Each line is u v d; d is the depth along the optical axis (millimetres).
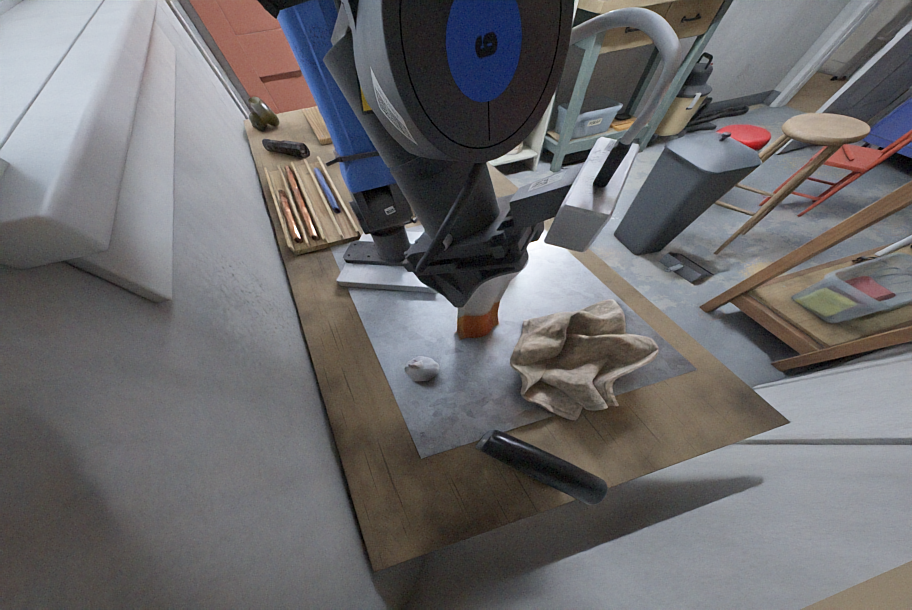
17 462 105
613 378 306
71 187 135
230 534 169
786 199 1816
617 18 100
